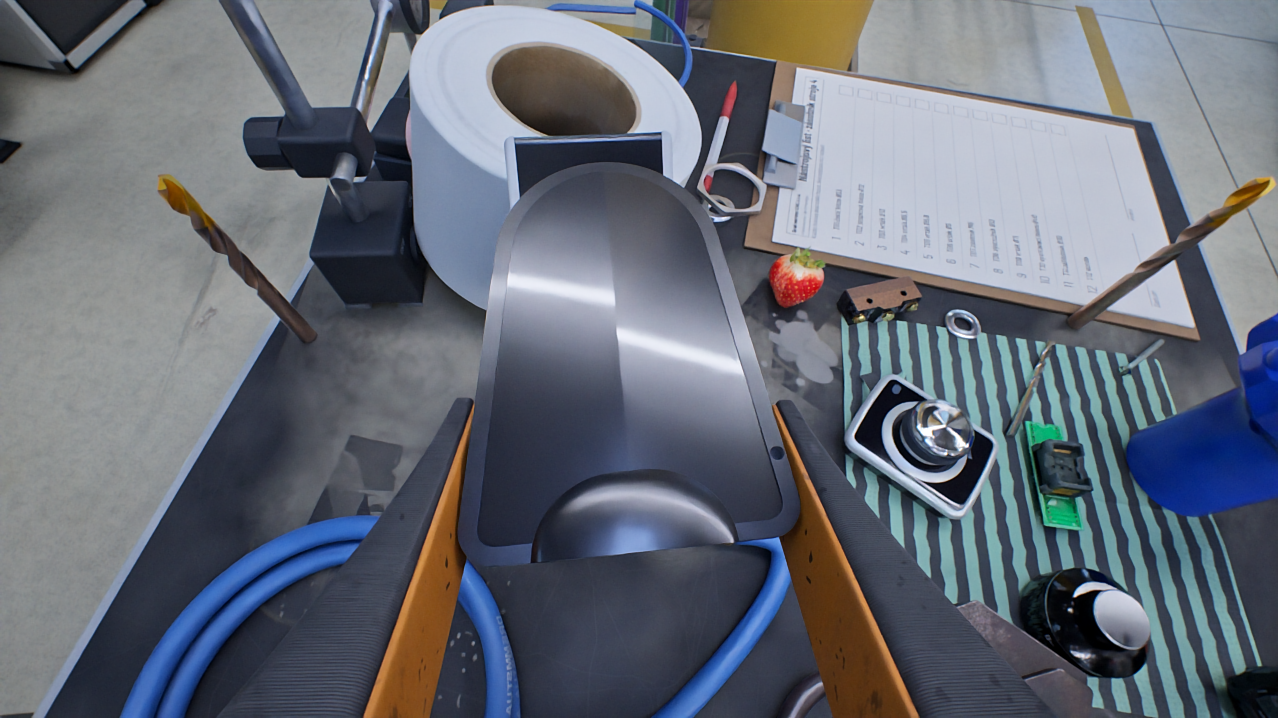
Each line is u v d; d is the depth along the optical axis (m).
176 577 0.283
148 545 0.289
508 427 0.095
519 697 0.259
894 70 2.153
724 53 0.512
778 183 0.424
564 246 0.107
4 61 1.973
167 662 0.248
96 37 1.967
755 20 0.756
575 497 0.090
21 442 1.317
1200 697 0.274
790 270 0.351
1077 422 0.344
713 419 0.097
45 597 1.161
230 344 1.465
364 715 0.058
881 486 0.319
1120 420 0.346
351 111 0.278
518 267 0.105
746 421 0.098
